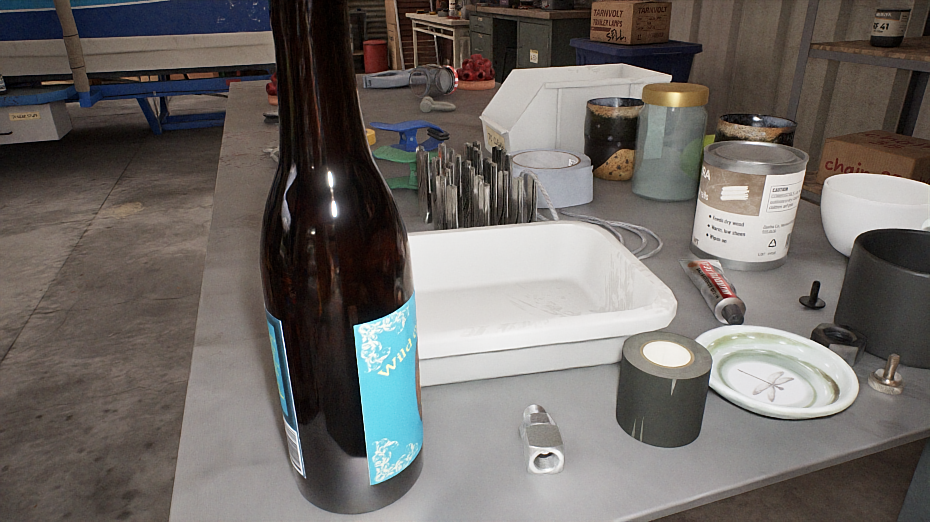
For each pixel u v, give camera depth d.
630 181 0.815
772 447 0.353
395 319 0.280
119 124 5.353
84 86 3.731
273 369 0.434
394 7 7.166
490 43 4.762
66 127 3.975
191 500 0.325
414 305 0.298
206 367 0.438
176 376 1.876
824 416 0.376
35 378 1.882
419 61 7.130
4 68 3.730
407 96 1.453
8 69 3.740
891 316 0.416
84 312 2.259
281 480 0.337
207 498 0.326
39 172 4.000
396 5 6.964
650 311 0.398
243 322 0.496
